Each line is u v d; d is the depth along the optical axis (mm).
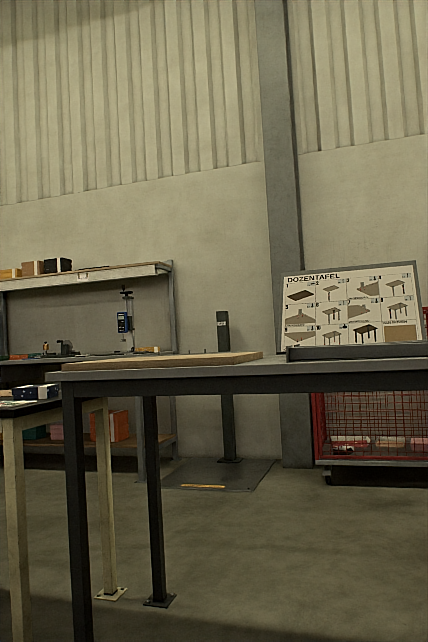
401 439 3408
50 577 2036
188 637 1567
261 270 3905
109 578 1854
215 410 4003
